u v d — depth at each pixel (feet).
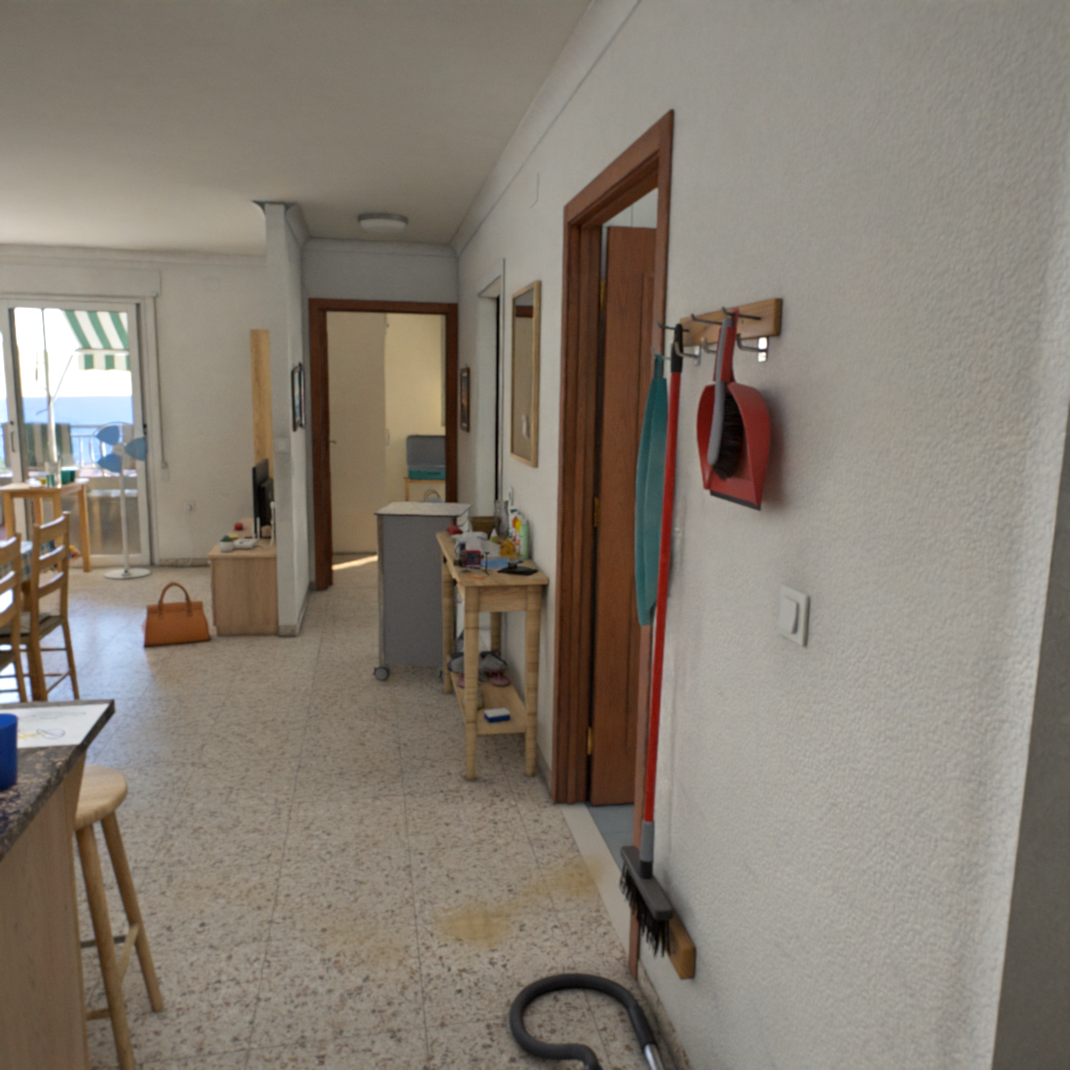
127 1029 5.849
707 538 5.661
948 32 3.267
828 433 4.158
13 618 10.946
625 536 9.804
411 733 12.400
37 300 21.720
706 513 5.671
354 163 12.913
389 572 14.283
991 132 3.051
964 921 3.253
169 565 23.311
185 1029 6.643
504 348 13.797
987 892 3.129
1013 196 2.953
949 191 3.275
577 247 9.318
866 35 3.796
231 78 9.414
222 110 10.521
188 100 10.172
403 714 13.116
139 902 8.254
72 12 7.802
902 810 3.623
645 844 6.330
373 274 20.008
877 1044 3.829
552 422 10.322
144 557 23.230
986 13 3.067
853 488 3.952
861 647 3.907
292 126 11.121
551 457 10.408
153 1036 6.566
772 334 4.615
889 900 3.724
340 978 7.246
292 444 16.821
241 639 16.821
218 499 23.297
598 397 10.132
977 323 3.136
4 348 21.752
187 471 23.025
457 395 20.839
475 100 9.991
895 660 3.655
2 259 21.366
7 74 9.414
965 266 3.194
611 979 7.292
